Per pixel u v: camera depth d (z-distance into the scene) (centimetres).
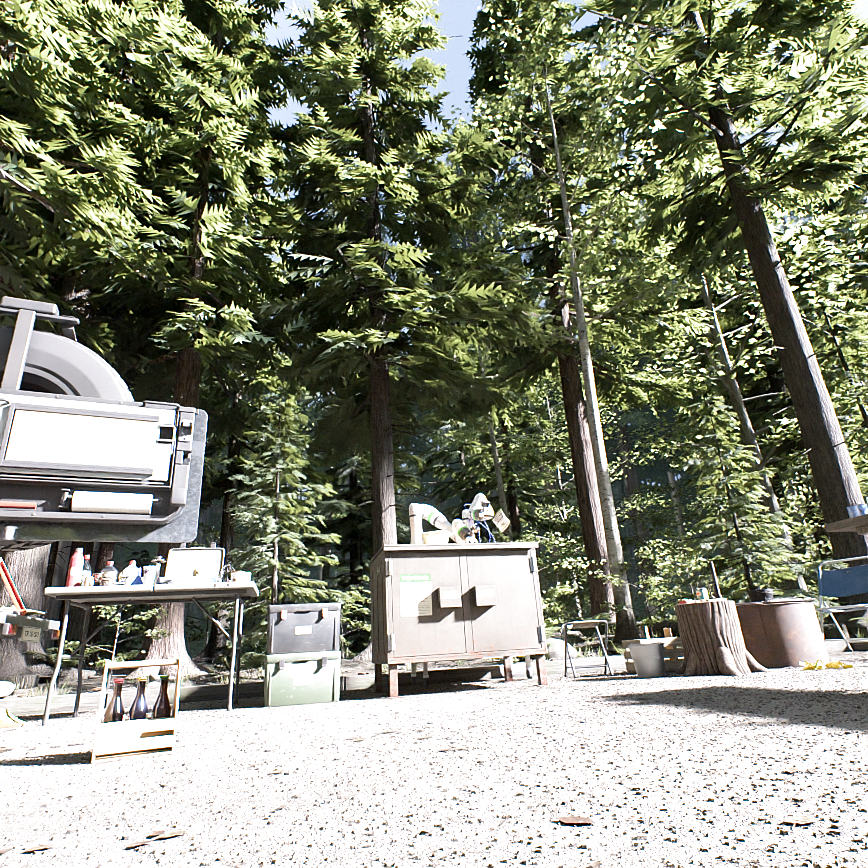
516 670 504.0
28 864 85.9
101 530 188.6
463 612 382.7
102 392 209.5
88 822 107.7
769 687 277.9
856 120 870.7
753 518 806.7
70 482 183.0
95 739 177.8
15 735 274.5
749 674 367.6
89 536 186.6
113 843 93.7
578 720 204.3
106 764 172.6
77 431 186.7
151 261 840.9
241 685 451.1
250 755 172.9
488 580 394.7
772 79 1055.2
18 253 771.3
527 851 78.3
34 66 741.4
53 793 135.8
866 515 269.8
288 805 111.0
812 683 283.3
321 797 115.7
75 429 186.7
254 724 257.2
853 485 863.9
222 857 82.6
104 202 807.1
